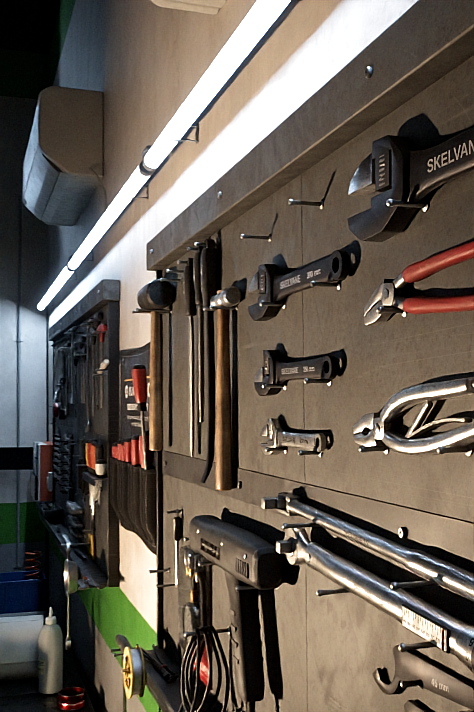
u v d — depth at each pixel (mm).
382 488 813
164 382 1714
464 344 681
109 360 2331
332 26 988
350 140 888
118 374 2337
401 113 784
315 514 923
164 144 1587
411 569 719
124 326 2278
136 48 2149
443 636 642
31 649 2682
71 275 3454
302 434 980
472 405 670
